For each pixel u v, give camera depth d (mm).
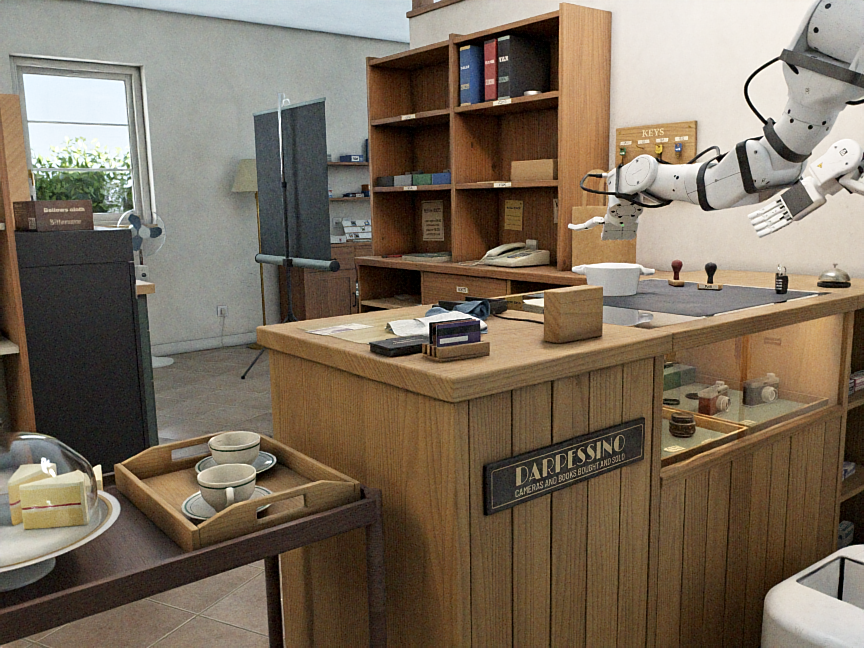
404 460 1297
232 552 1085
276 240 5519
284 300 6569
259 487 1273
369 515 1227
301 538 1153
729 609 1778
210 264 6228
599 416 1398
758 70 1346
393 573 1367
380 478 1363
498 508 1251
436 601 1273
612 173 1748
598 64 2891
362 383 1372
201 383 5114
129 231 2619
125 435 2694
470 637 1258
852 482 2197
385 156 3842
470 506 1224
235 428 4084
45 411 2523
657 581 1581
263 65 6303
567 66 2791
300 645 1706
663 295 2010
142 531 1179
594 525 1427
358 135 6940
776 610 1506
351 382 1401
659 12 2748
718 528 1707
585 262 2796
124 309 2640
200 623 2200
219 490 1170
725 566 1746
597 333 1442
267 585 1586
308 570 1631
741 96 2547
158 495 1204
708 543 1688
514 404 1258
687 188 1561
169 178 5942
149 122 5800
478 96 3238
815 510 1997
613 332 1491
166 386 5050
